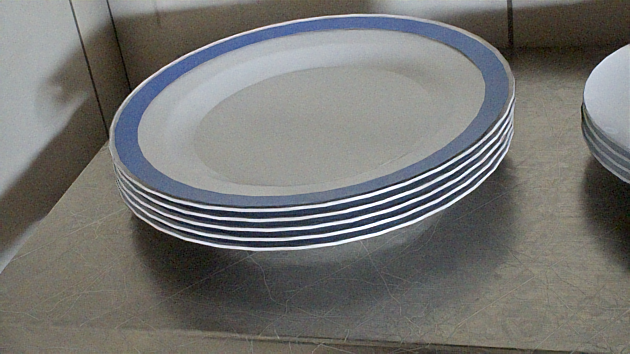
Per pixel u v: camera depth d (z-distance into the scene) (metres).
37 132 0.662
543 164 0.550
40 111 0.665
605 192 0.519
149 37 0.761
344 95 0.594
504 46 0.696
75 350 0.493
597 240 0.485
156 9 0.746
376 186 0.474
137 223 0.556
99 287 0.508
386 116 0.564
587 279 0.461
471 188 0.501
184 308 0.484
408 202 0.478
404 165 0.493
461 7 0.688
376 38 0.631
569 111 0.597
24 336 0.496
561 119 0.590
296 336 0.455
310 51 0.637
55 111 0.684
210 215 0.483
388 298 0.469
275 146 0.553
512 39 0.692
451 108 0.545
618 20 0.666
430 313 0.456
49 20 0.675
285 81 0.623
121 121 0.573
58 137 0.688
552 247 0.485
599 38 0.676
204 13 0.739
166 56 0.767
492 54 0.576
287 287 0.487
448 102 0.555
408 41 0.620
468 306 0.456
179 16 0.745
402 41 0.621
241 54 0.639
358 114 0.571
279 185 0.516
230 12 0.733
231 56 0.638
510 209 0.518
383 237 0.512
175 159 0.537
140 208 0.519
